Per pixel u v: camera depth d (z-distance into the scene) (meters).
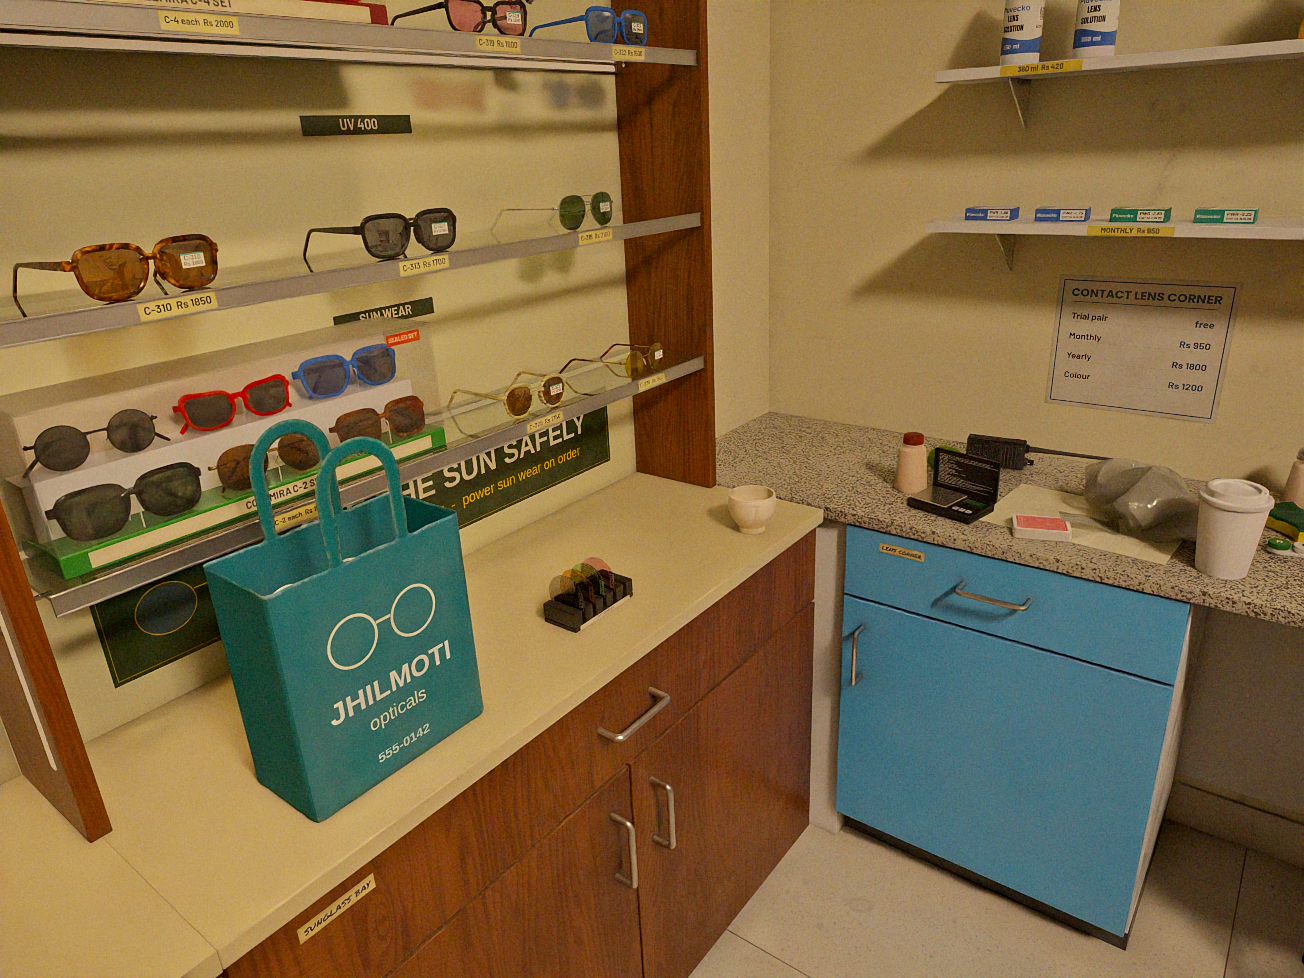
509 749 1.000
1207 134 1.491
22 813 0.917
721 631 1.367
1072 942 1.627
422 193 1.251
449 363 1.348
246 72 1.027
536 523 1.562
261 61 1.038
